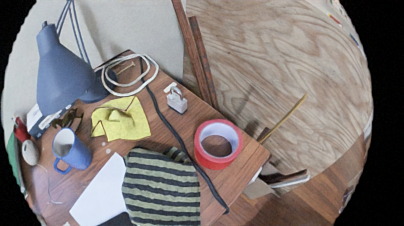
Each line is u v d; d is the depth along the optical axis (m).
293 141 0.673
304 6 0.338
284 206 0.861
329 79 0.404
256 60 0.633
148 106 0.472
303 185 0.936
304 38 0.416
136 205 0.259
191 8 0.718
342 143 0.428
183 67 1.038
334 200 0.731
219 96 0.933
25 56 0.299
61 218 0.236
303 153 0.647
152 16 0.679
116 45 0.642
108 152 0.380
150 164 0.315
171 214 0.278
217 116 0.449
